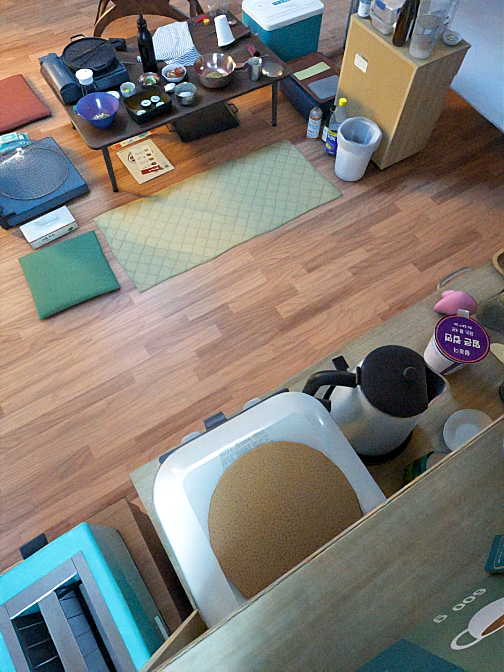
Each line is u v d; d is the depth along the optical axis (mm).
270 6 2476
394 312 1960
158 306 1956
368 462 803
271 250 2108
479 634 195
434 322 966
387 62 1962
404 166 2382
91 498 1584
